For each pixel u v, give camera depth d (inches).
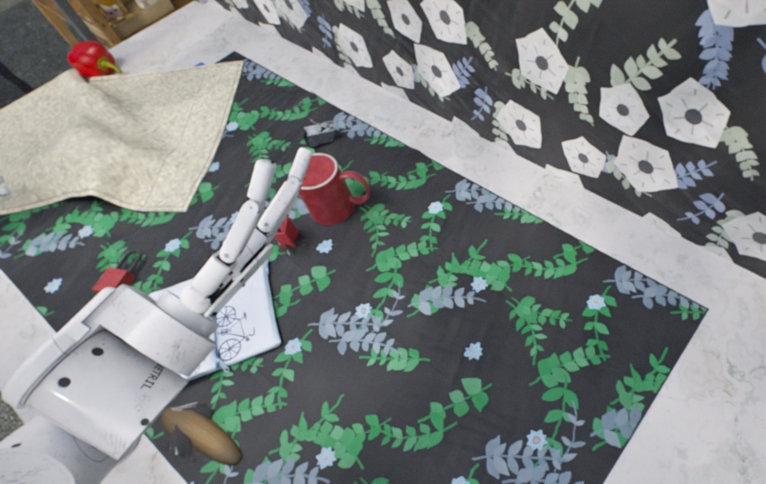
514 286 31.51
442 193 36.03
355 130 40.21
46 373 14.58
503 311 30.62
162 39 49.16
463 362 29.03
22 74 99.31
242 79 44.80
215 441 27.17
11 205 37.92
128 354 16.06
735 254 30.70
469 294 31.42
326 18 40.61
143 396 15.61
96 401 15.00
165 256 34.67
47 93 45.46
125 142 38.07
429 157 38.03
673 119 26.51
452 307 31.01
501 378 28.36
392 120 40.59
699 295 30.33
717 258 31.63
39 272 34.67
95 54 44.48
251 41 47.94
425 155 38.14
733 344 28.54
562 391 27.71
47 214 37.57
